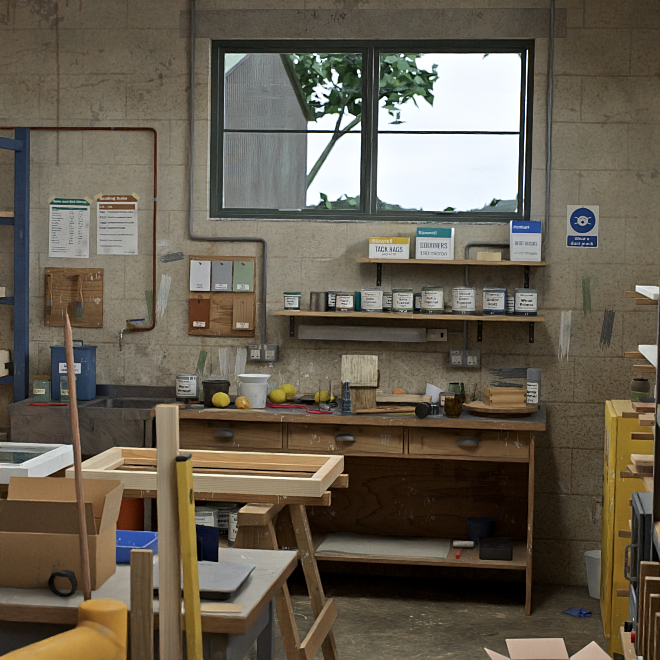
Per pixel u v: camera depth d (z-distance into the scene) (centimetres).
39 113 763.7
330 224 745.8
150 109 755.3
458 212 743.0
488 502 736.9
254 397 701.2
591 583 713.1
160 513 320.9
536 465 738.3
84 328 767.0
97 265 764.1
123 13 754.4
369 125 745.8
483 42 735.3
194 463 576.7
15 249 758.3
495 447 676.2
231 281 752.1
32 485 375.3
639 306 726.6
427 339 739.3
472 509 738.3
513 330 736.0
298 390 753.1
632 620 462.1
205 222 754.8
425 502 741.4
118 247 761.6
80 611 246.7
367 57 744.8
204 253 755.8
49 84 762.0
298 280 749.7
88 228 763.3
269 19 743.6
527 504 734.3
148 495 532.7
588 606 696.8
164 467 320.2
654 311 725.7
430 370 743.0
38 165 765.4
